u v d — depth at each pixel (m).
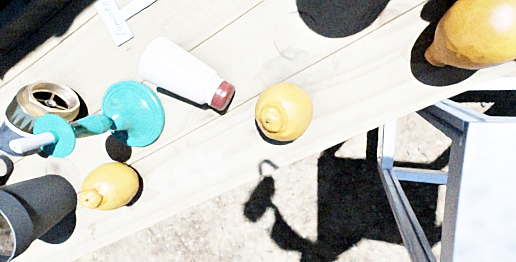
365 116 0.338
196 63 0.340
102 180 0.394
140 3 0.375
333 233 1.334
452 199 0.436
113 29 0.395
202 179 0.421
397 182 0.954
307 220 1.354
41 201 0.434
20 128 0.395
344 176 1.255
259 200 1.399
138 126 0.403
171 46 0.340
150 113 0.404
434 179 1.026
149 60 0.328
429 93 0.315
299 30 0.334
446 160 1.133
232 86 0.348
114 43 0.403
